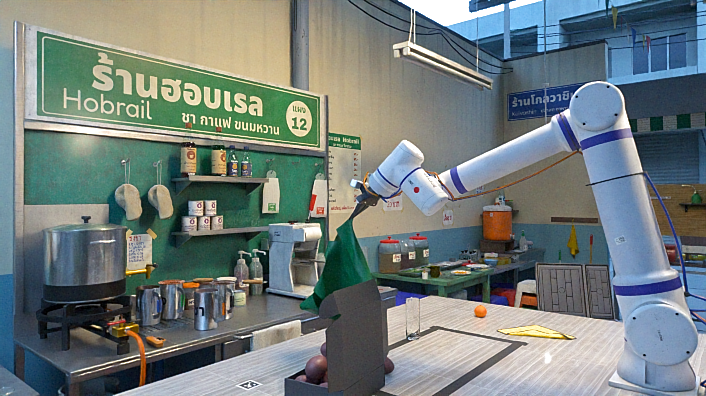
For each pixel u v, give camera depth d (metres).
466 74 3.502
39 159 2.041
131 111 2.335
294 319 2.341
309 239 2.741
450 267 4.170
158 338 1.906
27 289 2.000
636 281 1.238
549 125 1.518
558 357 1.666
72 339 1.947
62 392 1.928
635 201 1.255
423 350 1.750
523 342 1.840
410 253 4.103
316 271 2.932
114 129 2.417
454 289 3.701
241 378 1.484
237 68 3.000
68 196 2.126
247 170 2.734
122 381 2.436
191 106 2.586
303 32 3.291
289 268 2.775
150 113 2.409
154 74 2.427
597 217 5.512
